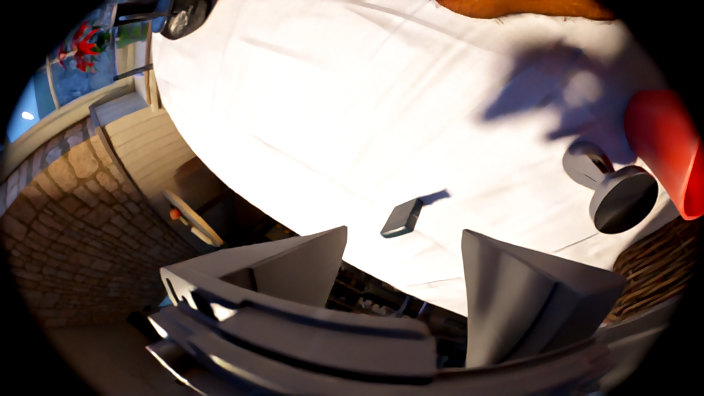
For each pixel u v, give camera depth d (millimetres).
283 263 52
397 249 303
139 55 285
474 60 87
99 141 390
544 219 151
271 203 359
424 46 94
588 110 62
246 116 217
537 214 152
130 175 700
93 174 444
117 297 897
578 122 75
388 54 110
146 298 1546
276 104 187
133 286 1187
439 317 2898
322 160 226
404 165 187
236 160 304
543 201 140
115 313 831
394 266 351
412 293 421
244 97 193
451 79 108
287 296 52
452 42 82
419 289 387
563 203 128
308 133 204
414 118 147
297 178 271
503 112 108
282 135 220
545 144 106
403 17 77
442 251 261
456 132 140
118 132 455
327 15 89
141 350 711
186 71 182
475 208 186
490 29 59
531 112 96
